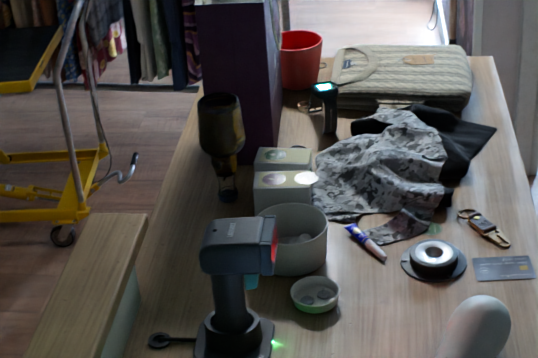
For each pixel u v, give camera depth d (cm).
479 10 285.7
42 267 286.2
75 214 288.8
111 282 104.2
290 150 142.9
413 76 169.4
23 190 307.4
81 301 101.4
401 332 115.1
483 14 286.7
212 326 114.9
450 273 124.5
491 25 288.4
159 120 370.6
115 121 372.5
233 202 144.5
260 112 149.0
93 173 313.0
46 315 99.5
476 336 104.2
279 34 158.6
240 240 103.7
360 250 131.2
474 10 286.9
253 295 123.7
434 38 427.8
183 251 133.7
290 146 159.2
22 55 278.3
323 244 126.3
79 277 105.4
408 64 173.8
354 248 131.7
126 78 409.2
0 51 282.7
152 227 139.7
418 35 432.0
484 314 105.7
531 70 293.2
